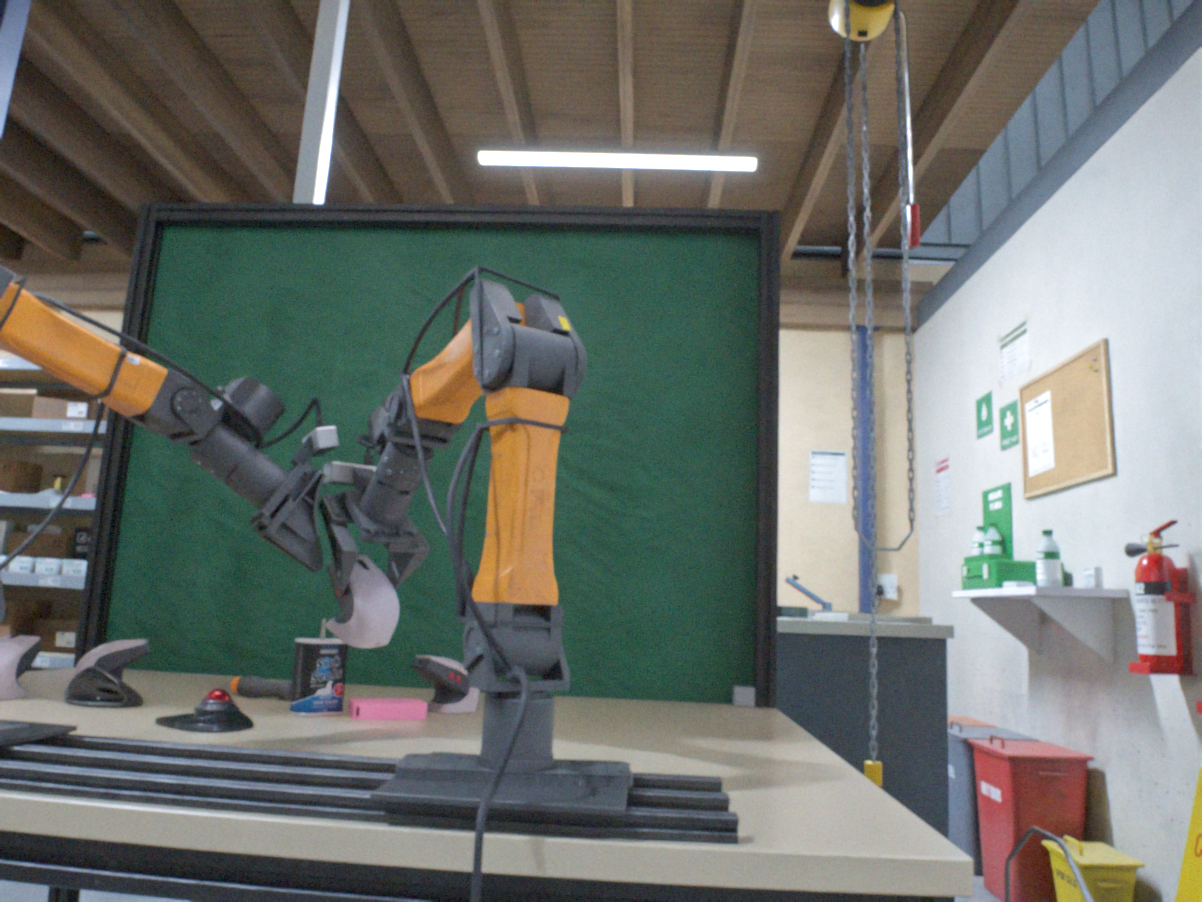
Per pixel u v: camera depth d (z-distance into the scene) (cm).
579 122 382.5
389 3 300.2
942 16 301.2
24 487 464.0
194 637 172.4
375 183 418.2
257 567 174.2
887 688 198.9
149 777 67.5
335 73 237.2
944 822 193.1
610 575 170.8
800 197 410.2
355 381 180.7
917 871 62.2
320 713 122.1
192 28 323.4
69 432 461.9
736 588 169.1
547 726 73.1
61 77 357.7
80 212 446.1
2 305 82.7
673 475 174.3
